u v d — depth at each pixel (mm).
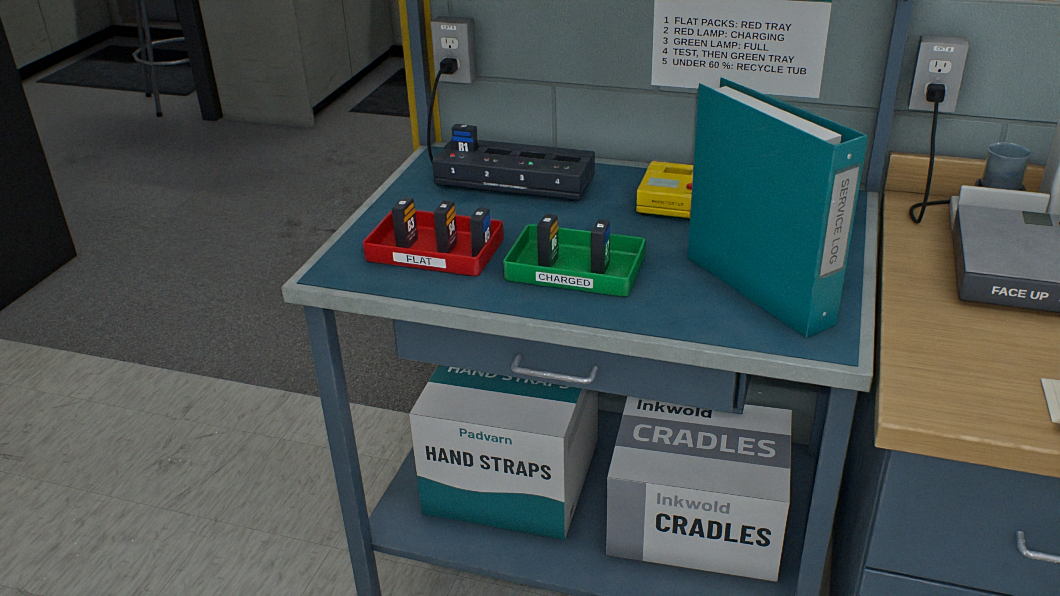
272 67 4212
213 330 2986
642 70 1795
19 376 2815
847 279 1501
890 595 1389
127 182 3903
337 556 2199
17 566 2201
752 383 2089
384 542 1908
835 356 1334
